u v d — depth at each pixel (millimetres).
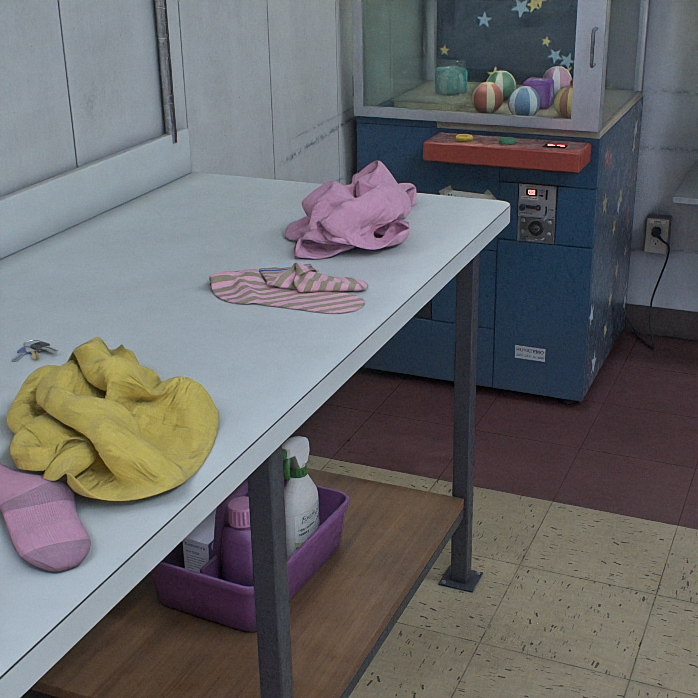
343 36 3216
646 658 2295
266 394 1453
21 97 2005
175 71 2447
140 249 2021
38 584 1075
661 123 3597
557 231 3159
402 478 2986
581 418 3288
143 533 1154
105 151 2255
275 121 2906
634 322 3867
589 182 3073
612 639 2353
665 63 3527
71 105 2137
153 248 2025
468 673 2262
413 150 3243
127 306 1757
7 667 964
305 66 3021
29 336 1651
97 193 2213
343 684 1911
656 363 3637
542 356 3315
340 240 1933
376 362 3550
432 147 3078
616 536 2710
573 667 2273
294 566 2089
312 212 1974
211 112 2608
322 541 2181
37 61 2031
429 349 3458
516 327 3315
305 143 3086
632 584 2530
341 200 1971
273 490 1523
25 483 1225
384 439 3191
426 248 1995
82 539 1126
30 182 2059
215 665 1954
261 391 1462
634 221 3745
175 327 1673
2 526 1172
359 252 1981
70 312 1738
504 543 2691
